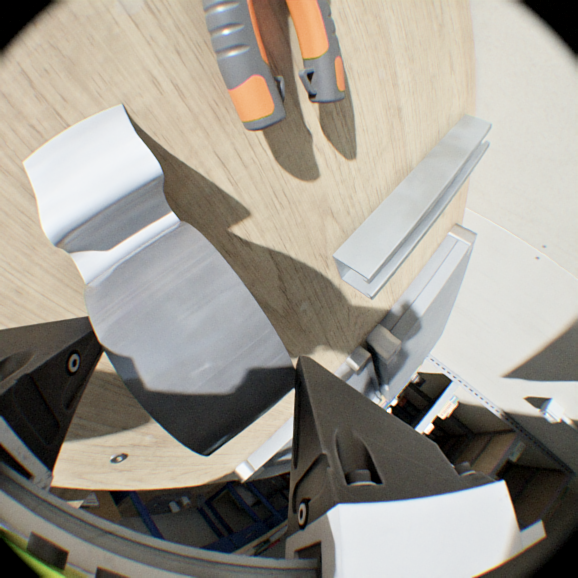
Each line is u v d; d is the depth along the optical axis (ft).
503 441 3.728
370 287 0.861
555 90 0.583
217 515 7.445
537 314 1.710
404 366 2.076
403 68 0.574
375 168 0.744
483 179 1.376
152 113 0.324
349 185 0.711
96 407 0.528
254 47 0.277
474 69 0.812
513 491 3.865
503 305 2.046
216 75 0.346
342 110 0.547
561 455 2.501
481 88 0.916
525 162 1.031
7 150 0.203
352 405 0.243
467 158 0.846
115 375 0.528
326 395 0.253
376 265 0.771
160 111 0.330
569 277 1.214
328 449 0.178
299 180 0.590
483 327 2.559
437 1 0.462
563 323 1.476
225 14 0.230
